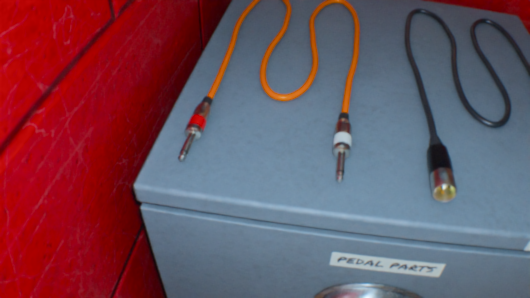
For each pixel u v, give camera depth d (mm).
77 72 278
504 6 603
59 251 278
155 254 389
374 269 350
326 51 479
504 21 563
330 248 341
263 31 509
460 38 517
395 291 365
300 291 390
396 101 416
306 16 541
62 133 270
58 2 244
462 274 340
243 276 388
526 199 326
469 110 403
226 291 412
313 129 382
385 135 379
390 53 482
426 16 557
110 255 361
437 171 324
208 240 359
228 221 339
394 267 345
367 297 363
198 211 345
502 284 343
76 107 283
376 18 545
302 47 484
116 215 366
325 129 383
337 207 319
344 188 333
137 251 422
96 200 327
